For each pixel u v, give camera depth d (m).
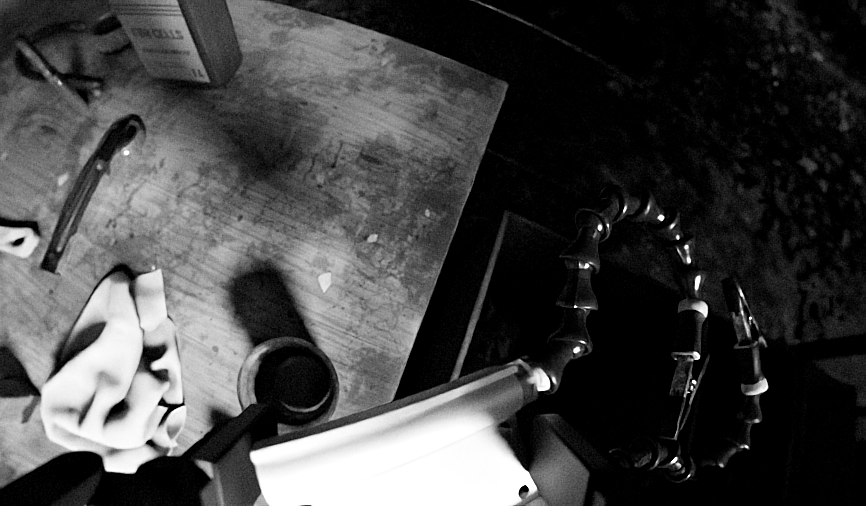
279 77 0.338
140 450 0.188
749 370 0.147
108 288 0.223
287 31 0.362
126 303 0.211
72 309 0.219
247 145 0.306
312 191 0.306
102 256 0.241
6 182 0.228
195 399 0.229
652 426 0.612
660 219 0.146
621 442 0.674
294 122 0.324
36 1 0.299
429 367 0.719
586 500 0.064
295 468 0.067
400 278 0.299
